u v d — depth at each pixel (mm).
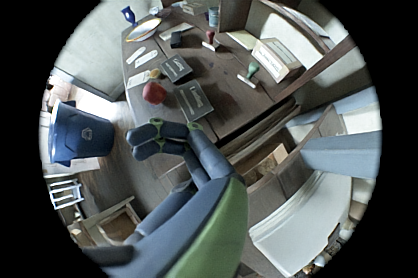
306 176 135
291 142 492
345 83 98
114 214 730
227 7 175
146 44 295
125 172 979
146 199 943
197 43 283
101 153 847
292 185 134
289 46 205
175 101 258
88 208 880
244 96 257
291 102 305
